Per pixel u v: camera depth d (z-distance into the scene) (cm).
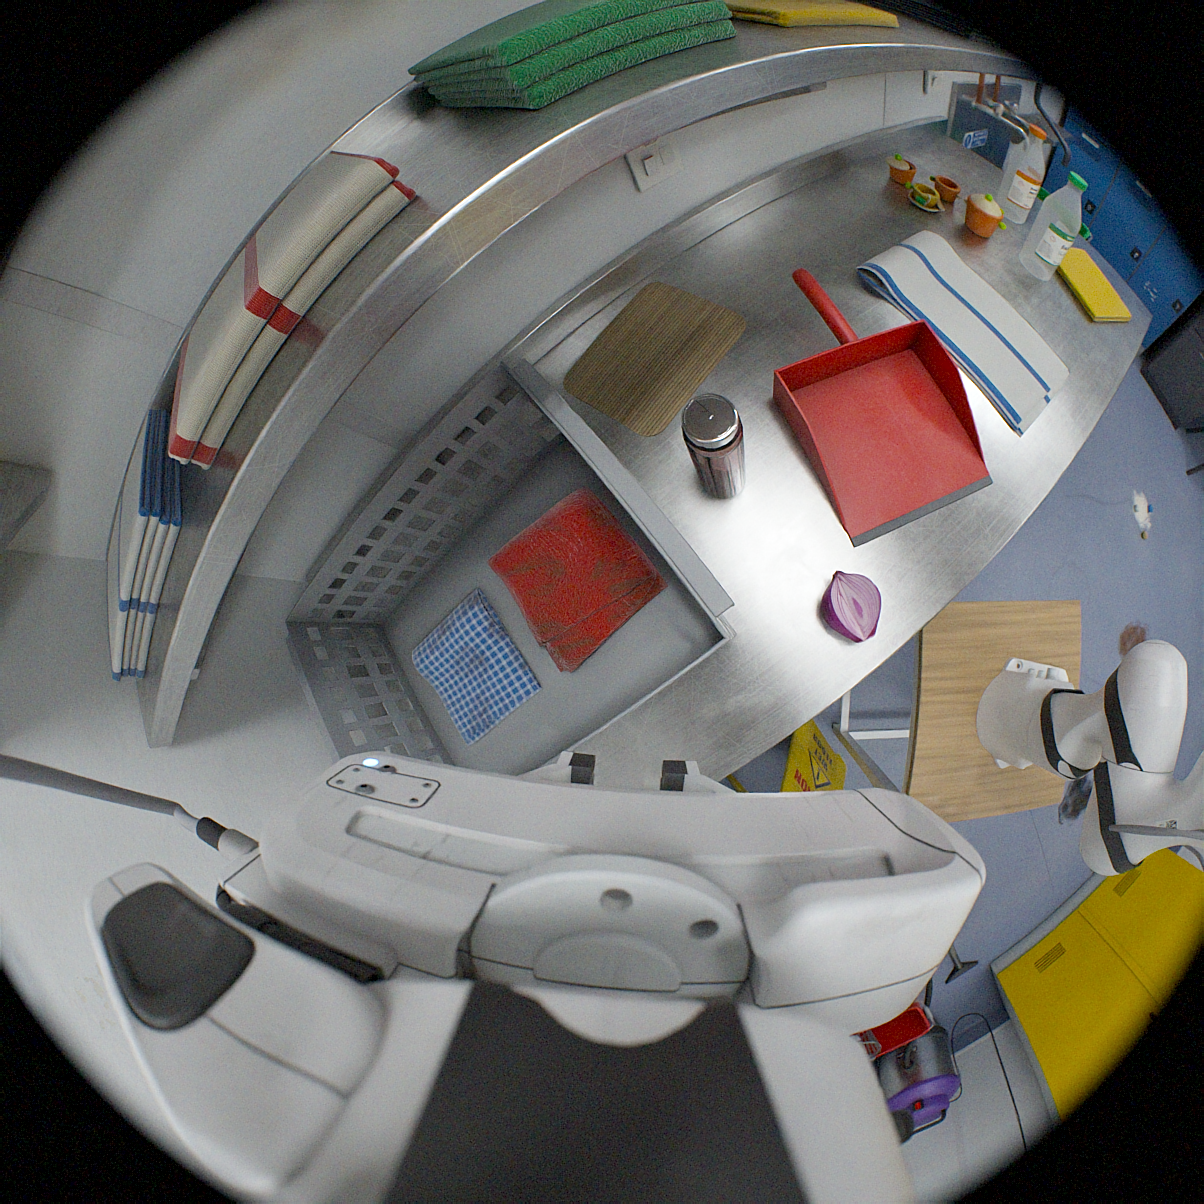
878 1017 5.5
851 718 120.5
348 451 56.3
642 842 9.9
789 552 48.3
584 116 12.0
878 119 30.7
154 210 10.5
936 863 6.8
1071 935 54.3
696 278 53.0
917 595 42.3
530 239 42.5
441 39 11.5
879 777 71.0
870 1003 5.5
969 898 5.3
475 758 61.6
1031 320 32.5
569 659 55.2
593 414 57.9
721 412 34.9
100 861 16.7
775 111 30.5
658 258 53.1
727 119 31.7
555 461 58.9
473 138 14.8
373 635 71.0
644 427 54.9
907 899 5.5
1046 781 42.3
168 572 24.4
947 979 89.6
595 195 39.8
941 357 36.3
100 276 10.6
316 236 13.9
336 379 19.0
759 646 49.1
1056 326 30.2
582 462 57.4
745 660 49.7
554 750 57.1
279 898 6.9
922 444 41.7
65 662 22.8
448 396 60.1
